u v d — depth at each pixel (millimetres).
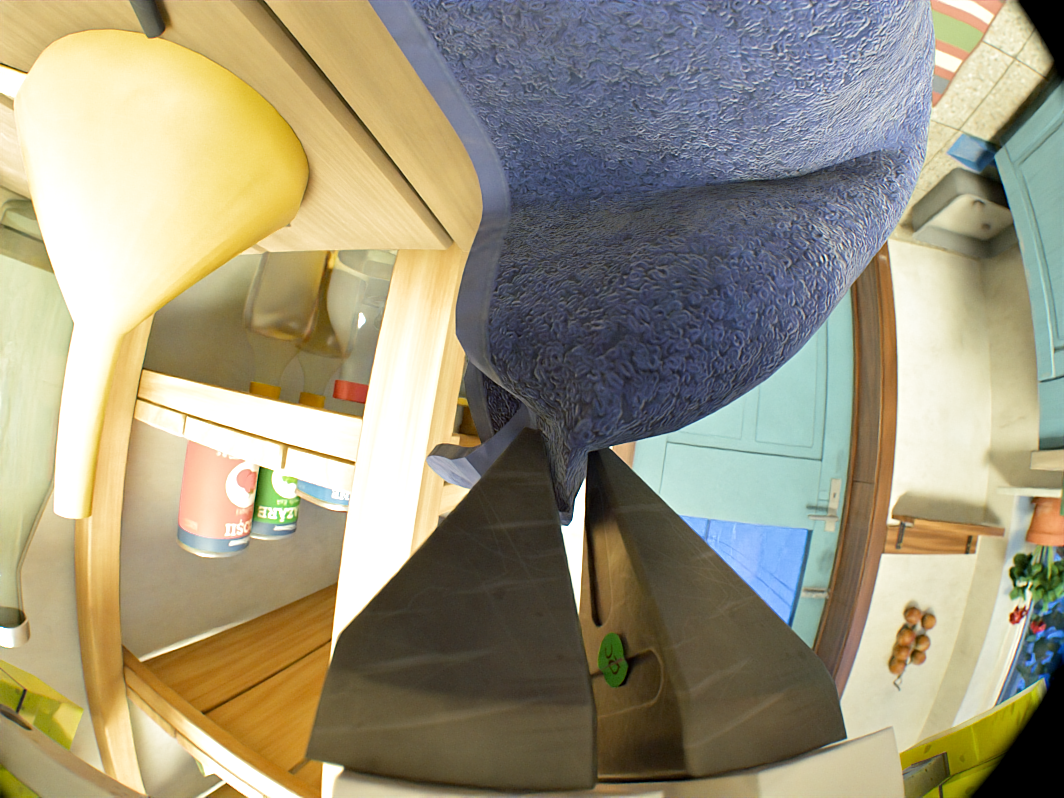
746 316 65
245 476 347
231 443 272
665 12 53
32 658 206
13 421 225
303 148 118
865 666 851
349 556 193
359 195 146
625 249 79
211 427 280
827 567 1088
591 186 102
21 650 197
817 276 64
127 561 333
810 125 66
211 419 283
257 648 434
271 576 557
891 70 50
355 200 150
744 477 1235
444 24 64
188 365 409
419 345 203
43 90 58
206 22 65
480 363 84
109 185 77
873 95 58
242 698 332
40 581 235
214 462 326
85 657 252
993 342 857
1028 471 630
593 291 75
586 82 74
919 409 955
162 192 87
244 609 500
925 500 898
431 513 209
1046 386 413
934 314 976
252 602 516
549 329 75
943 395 930
